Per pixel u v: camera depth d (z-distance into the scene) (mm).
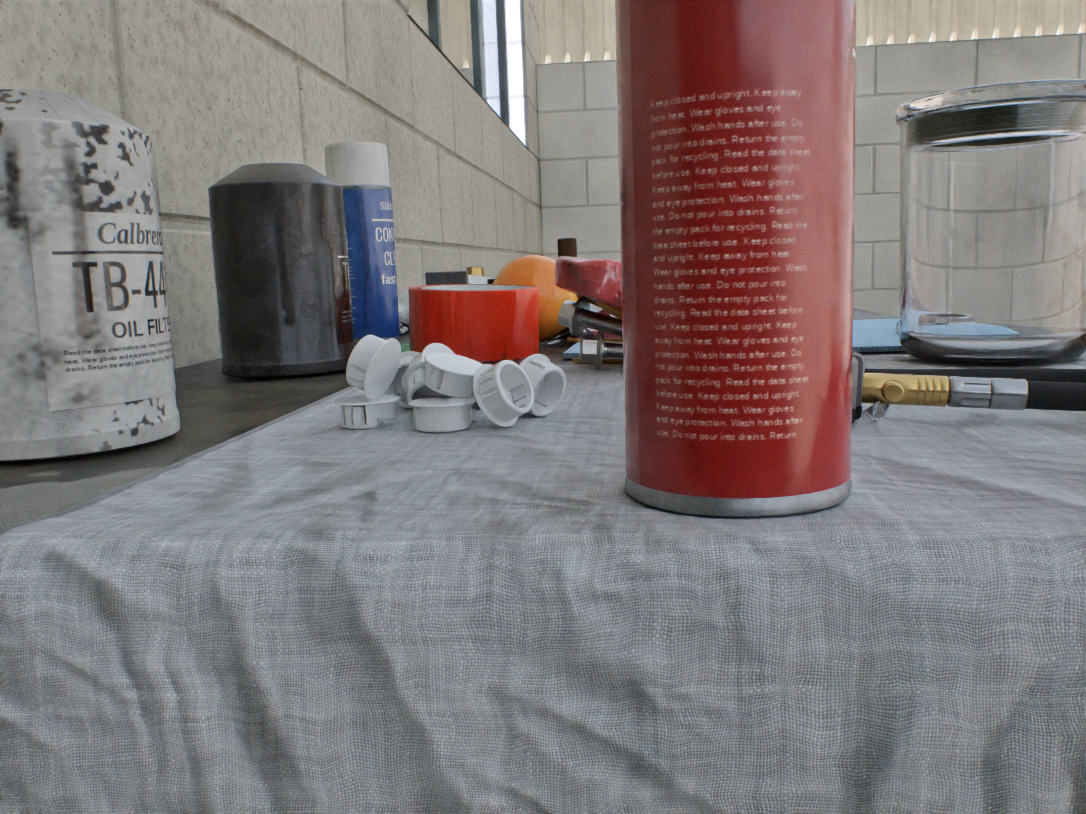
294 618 236
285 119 1040
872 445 348
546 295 814
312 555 240
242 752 241
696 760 230
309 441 399
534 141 3832
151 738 243
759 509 250
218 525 256
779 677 225
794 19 234
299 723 239
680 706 228
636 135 254
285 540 245
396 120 1557
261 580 238
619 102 264
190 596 239
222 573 240
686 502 256
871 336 763
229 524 257
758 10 232
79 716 244
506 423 410
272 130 1001
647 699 228
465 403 404
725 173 239
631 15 251
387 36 1497
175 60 788
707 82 237
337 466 345
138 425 395
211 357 845
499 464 339
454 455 358
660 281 253
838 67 243
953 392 377
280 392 581
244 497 302
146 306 399
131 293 390
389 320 949
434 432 406
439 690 233
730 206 240
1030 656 217
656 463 262
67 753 246
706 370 248
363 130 1349
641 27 247
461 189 2128
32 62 598
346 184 918
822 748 226
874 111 3860
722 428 249
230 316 651
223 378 674
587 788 233
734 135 237
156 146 753
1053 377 444
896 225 3918
